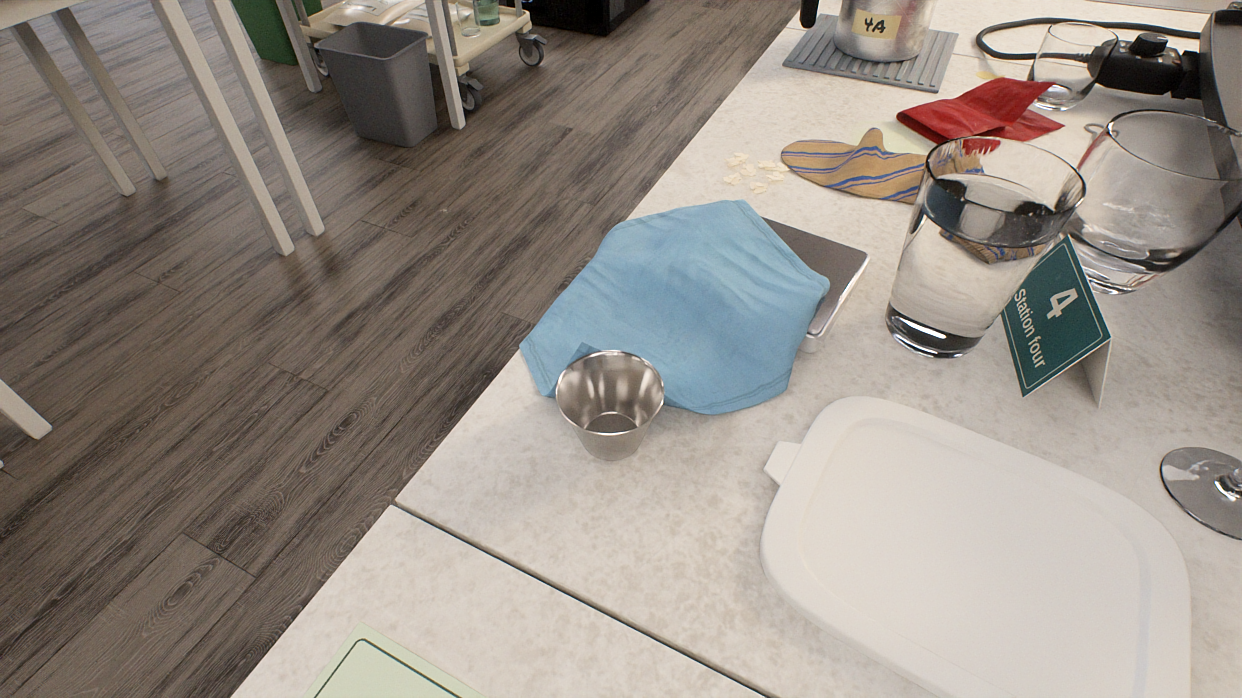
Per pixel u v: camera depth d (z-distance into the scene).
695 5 2.923
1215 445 0.373
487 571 0.329
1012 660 0.290
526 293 1.586
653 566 0.329
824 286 0.432
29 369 1.444
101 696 0.973
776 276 0.453
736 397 0.403
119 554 1.131
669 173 0.587
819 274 0.449
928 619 0.303
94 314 1.566
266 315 1.550
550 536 0.342
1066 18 0.801
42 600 1.077
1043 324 0.407
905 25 0.695
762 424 0.390
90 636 1.035
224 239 1.766
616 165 1.989
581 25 2.699
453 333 1.494
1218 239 0.503
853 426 0.378
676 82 2.381
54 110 2.327
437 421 1.318
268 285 1.627
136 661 1.007
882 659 0.291
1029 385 0.398
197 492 1.214
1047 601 0.308
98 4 3.093
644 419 0.380
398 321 1.526
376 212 1.841
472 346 1.464
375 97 1.980
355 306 1.566
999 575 0.317
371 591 0.323
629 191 1.888
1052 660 0.290
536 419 0.396
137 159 2.074
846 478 0.357
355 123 2.103
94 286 1.639
